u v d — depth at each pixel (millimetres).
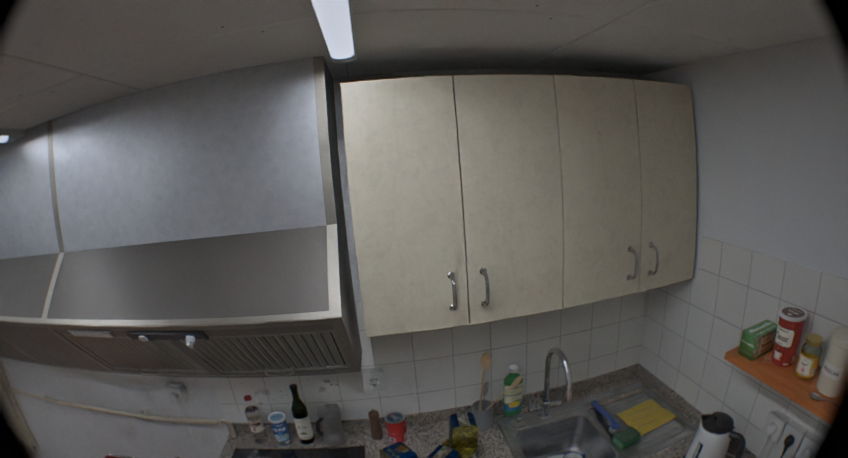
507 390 1506
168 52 713
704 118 1142
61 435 1355
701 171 1202
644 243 1210
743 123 956
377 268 1111
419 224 1108
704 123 1147
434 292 1141
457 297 1151
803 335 727
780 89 769
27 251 946
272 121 1022
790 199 796
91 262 962
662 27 792
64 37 442
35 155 910
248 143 1022
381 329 1138
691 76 1165
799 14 483
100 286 917
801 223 757
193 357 1058
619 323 1601
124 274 949
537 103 1101
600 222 1177
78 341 936
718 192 1123
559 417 1453
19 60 426
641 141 1159
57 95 713
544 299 1188
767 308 892
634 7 683
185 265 983
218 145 1011
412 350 1494
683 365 1319
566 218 1160
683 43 907
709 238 1183
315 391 1472
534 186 1134
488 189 1118
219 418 1448
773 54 760
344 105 1040
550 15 783
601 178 1157
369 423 1507
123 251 995
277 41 823
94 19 434
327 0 548
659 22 758
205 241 1032
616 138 1147
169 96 969
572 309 1556
